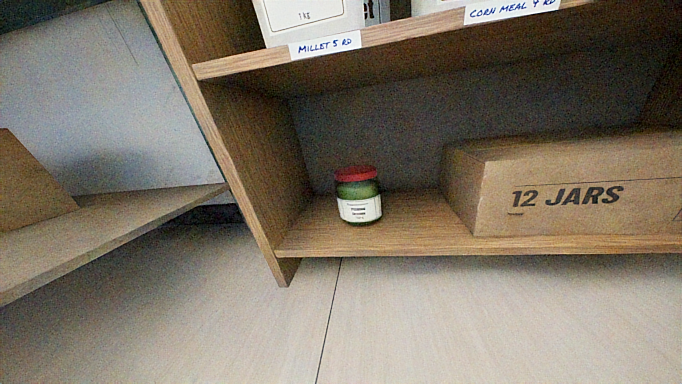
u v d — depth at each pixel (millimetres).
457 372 268
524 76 454
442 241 360
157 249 688
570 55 427
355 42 219
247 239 674
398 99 507
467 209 377
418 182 610
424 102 504
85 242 333
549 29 244
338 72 318
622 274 374
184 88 263
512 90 469
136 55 555
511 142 390
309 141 590
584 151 282
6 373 345
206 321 392
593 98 458
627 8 209
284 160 486
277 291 442
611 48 414
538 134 437
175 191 599
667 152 256
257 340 344
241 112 341
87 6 463
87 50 564
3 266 291
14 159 452
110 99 627
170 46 241
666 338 274
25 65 607
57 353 368
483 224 347
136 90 603
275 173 437
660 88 424
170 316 415
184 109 613
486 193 319
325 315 372
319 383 276
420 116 520
